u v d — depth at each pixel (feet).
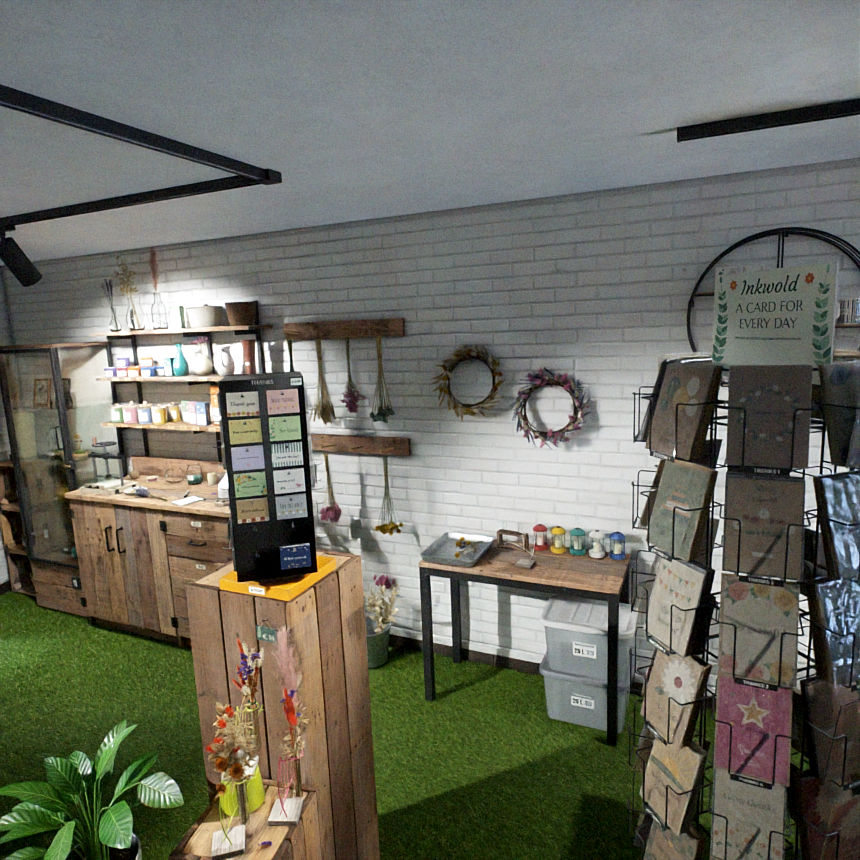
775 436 3.418
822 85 4.991
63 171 6.601
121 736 5.139
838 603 3.593
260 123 5.338
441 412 10.363
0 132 5.290
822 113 5.460
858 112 5.374
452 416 10.292
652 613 4.183
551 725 9.063
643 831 4.731
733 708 3.807
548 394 9.549
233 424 4.844
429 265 10.009
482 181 7.896
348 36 3.810
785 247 7.929
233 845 4.493
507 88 4.772
